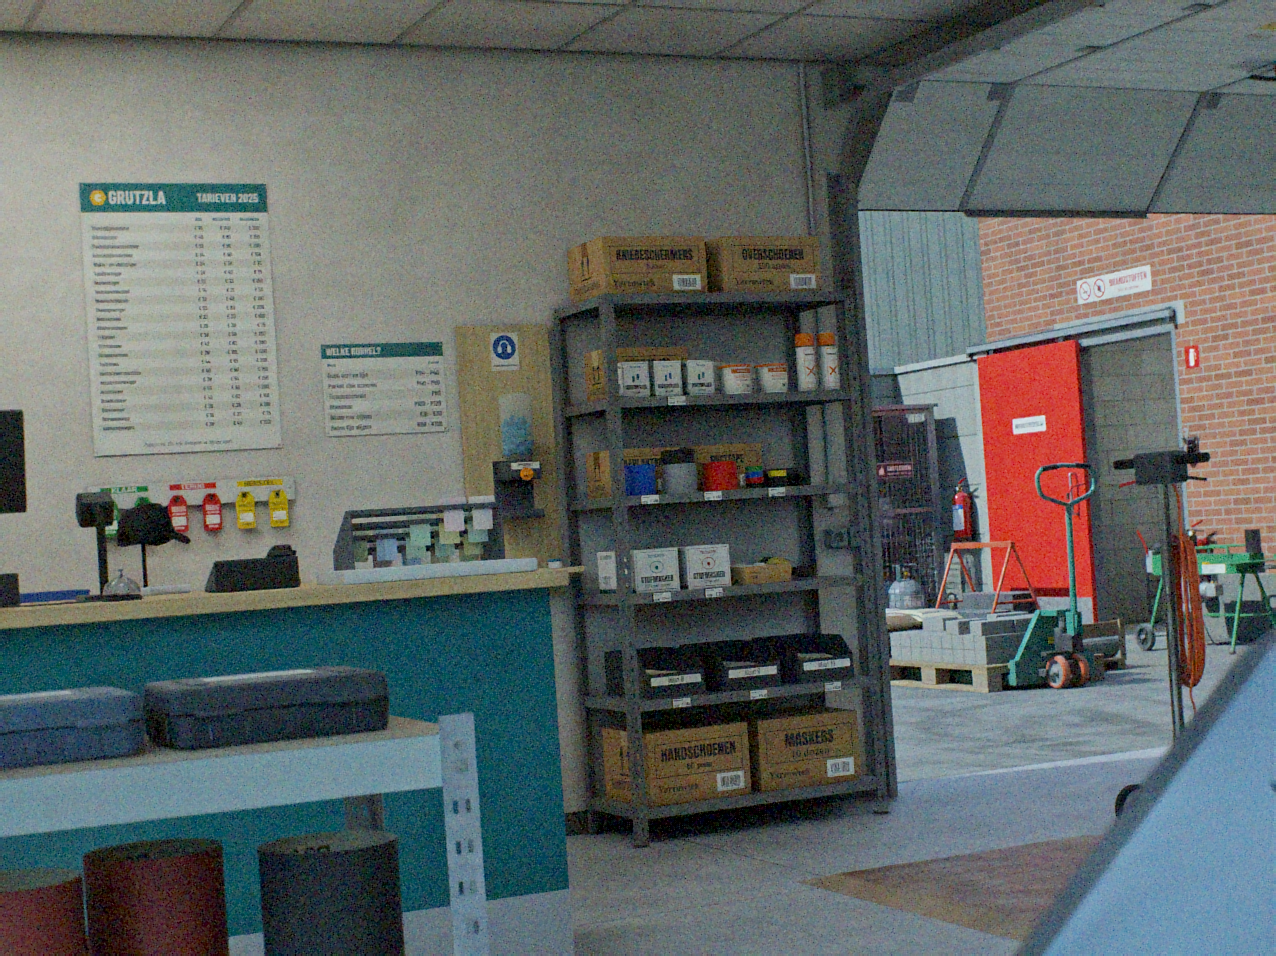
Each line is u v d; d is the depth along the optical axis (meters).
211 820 4.435
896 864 5.833
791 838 6.583
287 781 2.420
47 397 6.303
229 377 6.541
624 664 6.628
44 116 6.338
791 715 6.968
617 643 7.069
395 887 2.579
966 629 11.598
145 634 4.395
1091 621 14.991
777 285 6.989
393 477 6.760
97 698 2.427
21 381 6.272
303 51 6.699
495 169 6.963
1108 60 7.049
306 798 2.429
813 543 7.368
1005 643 11.376
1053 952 0.855
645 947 5.020
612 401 6.632
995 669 11.228
